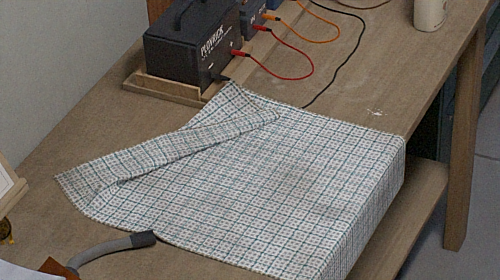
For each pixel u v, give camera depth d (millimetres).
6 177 1972
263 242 2096
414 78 2417
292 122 2328
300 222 2128
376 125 2316
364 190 2180
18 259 2091
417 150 3213
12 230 2144
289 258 2065
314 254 2068
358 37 2525
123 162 2262
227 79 2368
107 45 2466
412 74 2427
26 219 2164
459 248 3232
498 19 3416
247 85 2421
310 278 2028
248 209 2157
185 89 2361
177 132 2305
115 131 2333
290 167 2234
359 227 2162
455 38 2510
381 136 2288
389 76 2425
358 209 2148
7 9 2122
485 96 3525
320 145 2276
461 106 2922
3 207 1954
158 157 2247
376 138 2284
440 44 2497
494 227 3298
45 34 2252
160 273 2054
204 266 2063
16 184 1979
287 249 2081
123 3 2477
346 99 2377
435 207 3366
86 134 2330
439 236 3282
